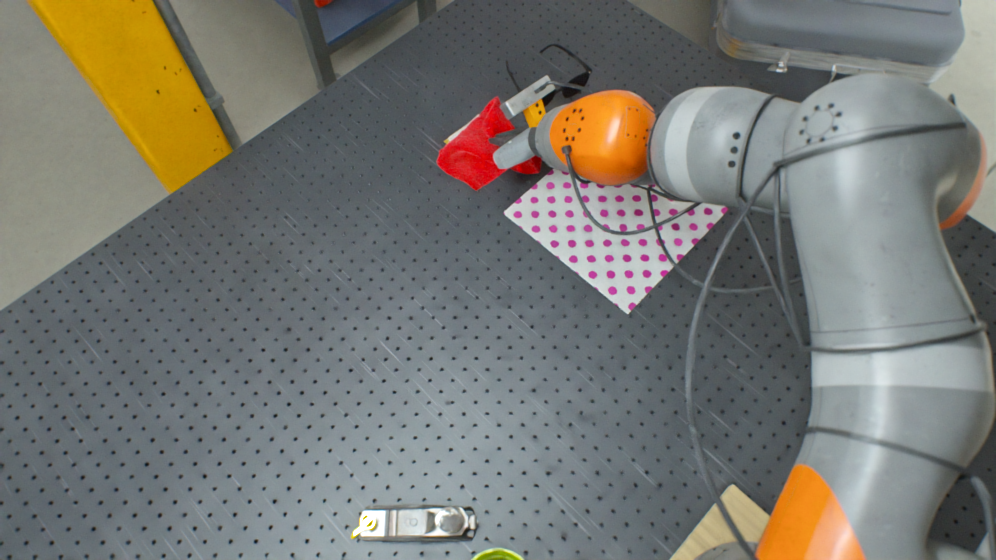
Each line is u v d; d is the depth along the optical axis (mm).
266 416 1025
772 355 1067
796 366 1059
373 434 1011
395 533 937
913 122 553
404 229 1180
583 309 1106
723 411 1029
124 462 993
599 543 938
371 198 1210
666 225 1180
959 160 575
